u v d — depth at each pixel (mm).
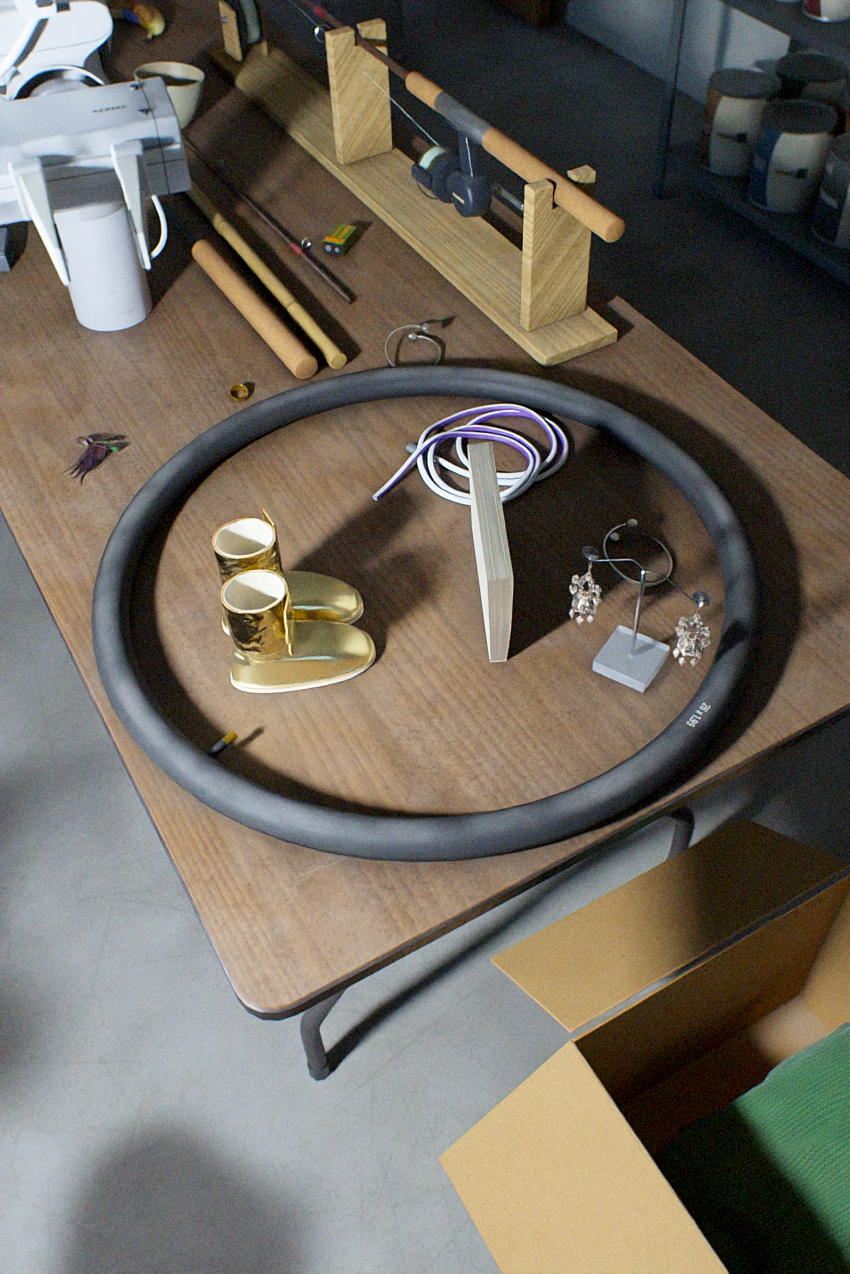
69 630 1087
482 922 1686
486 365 1340
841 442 2364
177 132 771
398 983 1629
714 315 2671
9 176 753
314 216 1572
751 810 1797
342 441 1257
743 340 2604
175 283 1473
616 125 3299
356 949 867
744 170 2840
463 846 892
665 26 3382
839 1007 1512
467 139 1372
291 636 980
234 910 891
